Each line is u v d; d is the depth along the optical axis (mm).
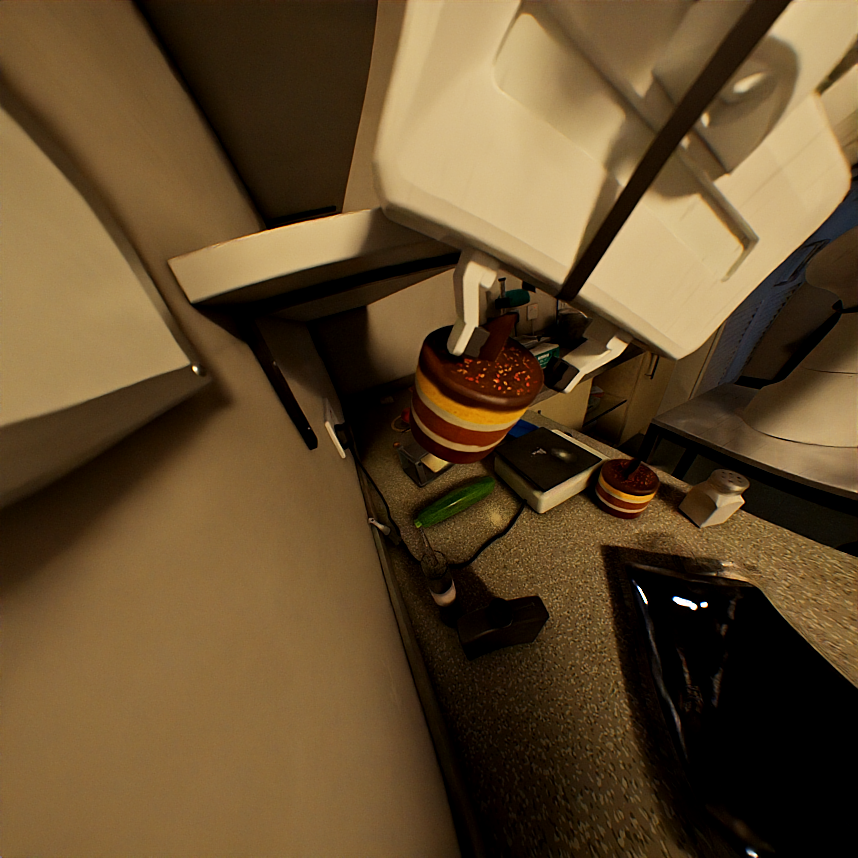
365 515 395
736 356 1314
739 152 55
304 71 249
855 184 841
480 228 72
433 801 114
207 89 238
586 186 63
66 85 67
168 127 132
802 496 297
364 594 192
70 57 75
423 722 170
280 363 235
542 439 449
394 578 335
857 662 173
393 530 446
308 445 214
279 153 377
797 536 242
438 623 292
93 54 88
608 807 144
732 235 72
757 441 363
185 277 91
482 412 118
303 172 458
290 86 262
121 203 69
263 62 229
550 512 392
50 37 71
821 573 214
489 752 178
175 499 57
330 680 86
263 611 71
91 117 70
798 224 69
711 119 52
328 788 56
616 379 1214
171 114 146
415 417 163
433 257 178
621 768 153
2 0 62
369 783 72
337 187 563
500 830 145
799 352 1346
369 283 176
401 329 1026
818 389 312
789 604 201
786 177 61
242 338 153
